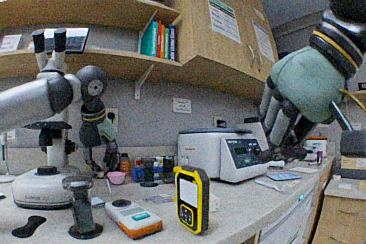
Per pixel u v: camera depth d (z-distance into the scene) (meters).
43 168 0.328
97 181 0.570
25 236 0.151
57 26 0.562
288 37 1.381
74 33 0.387
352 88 0.832
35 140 0.557
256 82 0.853
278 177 0.550
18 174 0.490
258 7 0.934
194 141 0.660
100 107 0.313
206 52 0.614
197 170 0.242
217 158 0.586
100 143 0.354
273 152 0.157
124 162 0.683
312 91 0.097
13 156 0.479
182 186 0.269
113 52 0.507
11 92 0.160
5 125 0.157
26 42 0.481
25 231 0.159
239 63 0.720
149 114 0.843
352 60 0.064
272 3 1.107
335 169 1.042
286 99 0.119
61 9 0.460
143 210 0.283
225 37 0.680
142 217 0.248
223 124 1.104
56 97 0.228
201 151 0.624
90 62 0.539
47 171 0.330
